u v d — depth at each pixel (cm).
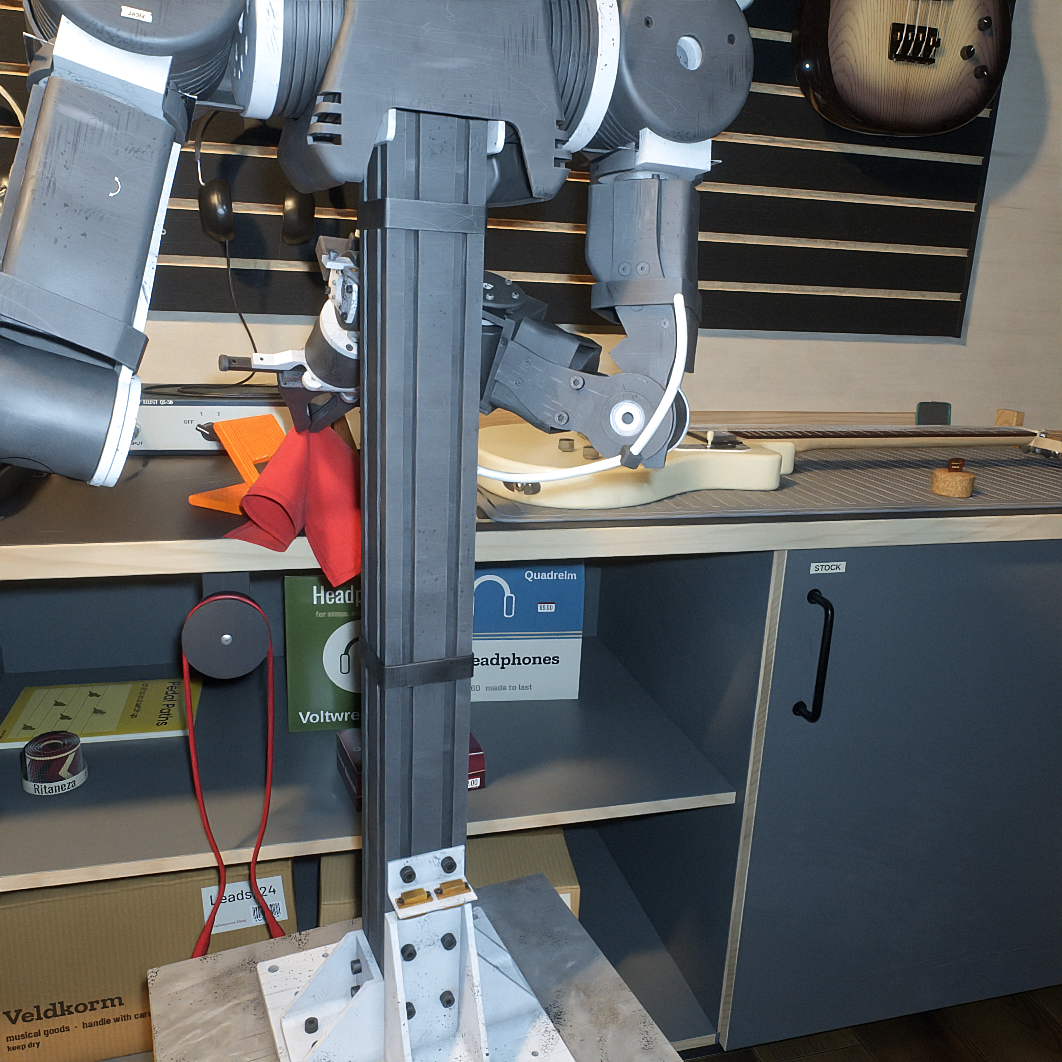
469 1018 67.6
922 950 127.3
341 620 122.7
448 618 62.6
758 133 150.0
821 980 123.6
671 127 56.7
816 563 105.5
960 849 124.1
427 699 62.5
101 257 43.6
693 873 129.0
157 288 132.4
